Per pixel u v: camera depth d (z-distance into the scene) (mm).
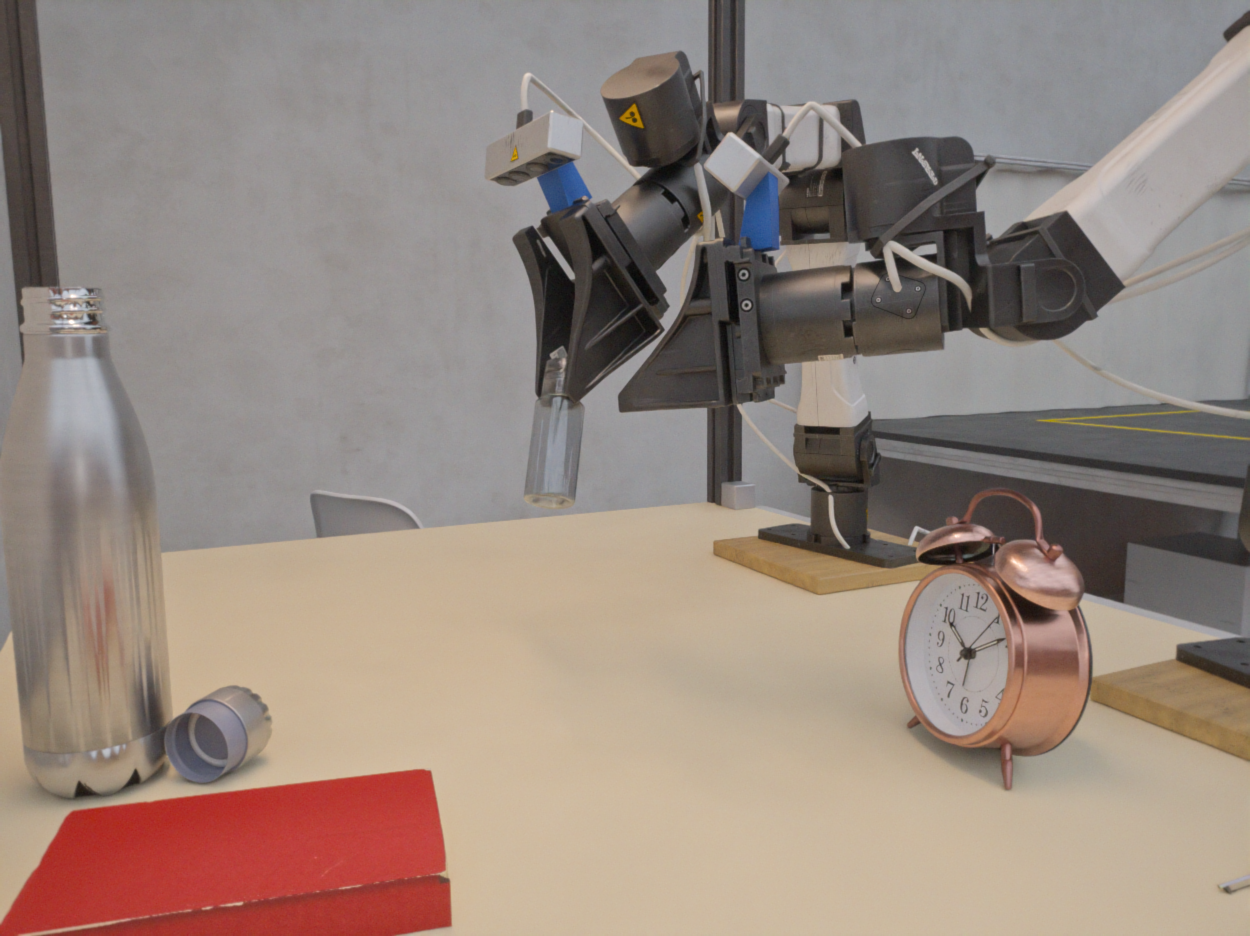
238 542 2101
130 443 544
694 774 577
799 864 478
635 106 651
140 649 550
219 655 801
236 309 2045
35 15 1057
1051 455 1978
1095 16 3020
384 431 2210
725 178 568
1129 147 571
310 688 724
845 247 964
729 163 566
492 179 679
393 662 780
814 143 891
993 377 2954
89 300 532
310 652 807
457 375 2269
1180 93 583
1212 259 632
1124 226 556
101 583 531
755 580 1029
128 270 1949
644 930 426
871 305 564
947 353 2886
